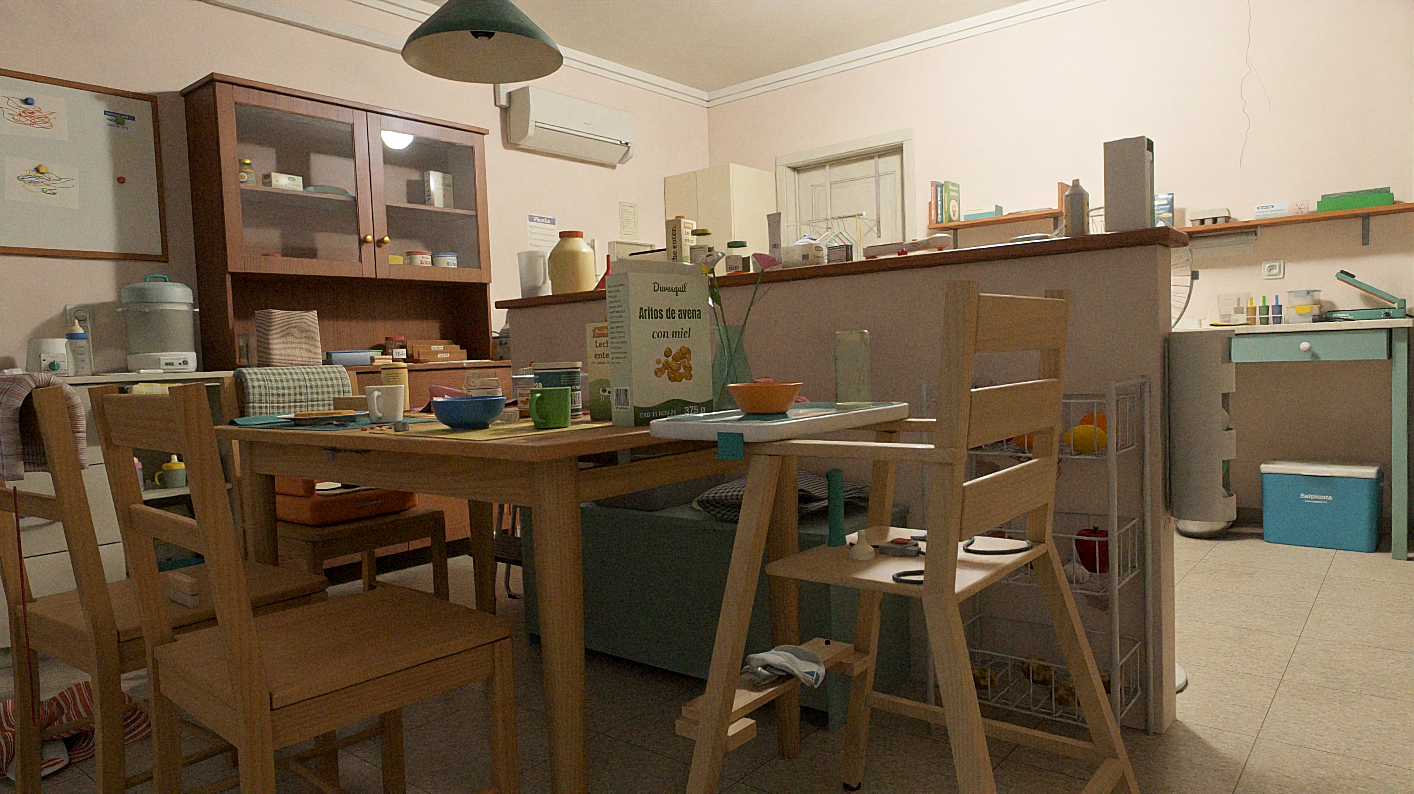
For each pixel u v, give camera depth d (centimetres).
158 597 135.4
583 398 207.2
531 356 320.1
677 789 177.2
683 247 271.8
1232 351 358.1
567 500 137.7
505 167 461.5
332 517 231.7
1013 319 117.6
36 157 305.5
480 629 136.5
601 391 175.5
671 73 540.1
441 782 184.1
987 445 198.9
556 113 462.3
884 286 228.2
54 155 309.5
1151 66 418.2
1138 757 182.9
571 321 305.3
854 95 519.0
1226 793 167.2
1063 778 175.4
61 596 167.5
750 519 127.3
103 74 321.9
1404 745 183.6
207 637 137.8
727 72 542.5
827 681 201.5
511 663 138.9
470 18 176.6
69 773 195.2
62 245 311.4
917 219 498.9
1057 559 140.1
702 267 175.1
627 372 155.1
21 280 303.4
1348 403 378.4
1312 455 387.9
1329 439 383.6
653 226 549.2
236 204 330.1
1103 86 432.2
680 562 228.1
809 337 243.8
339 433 167.5
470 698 229.6
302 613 149.3
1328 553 343.3
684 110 571.6
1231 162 400.0
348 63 394.5
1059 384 136.0
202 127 333.5
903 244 233.3
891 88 503.7
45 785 189.9
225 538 108.1
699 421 148.1
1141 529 192.6
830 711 201.5
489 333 421.3
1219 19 399.3
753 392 137.6
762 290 252.9
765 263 169.3
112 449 130.9
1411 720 195.1
